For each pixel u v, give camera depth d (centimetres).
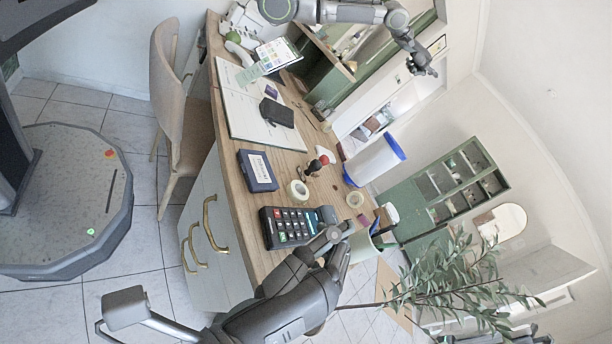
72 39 46.4
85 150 43.9
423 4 157.7
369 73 186.5
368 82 186.9
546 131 141.2
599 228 100.4
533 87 126.1
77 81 61.9
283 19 37.9
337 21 40.1
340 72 76.1
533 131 165.2
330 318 111.1
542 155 161.7
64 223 31.9
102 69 67.2
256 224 30.2
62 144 37.9
